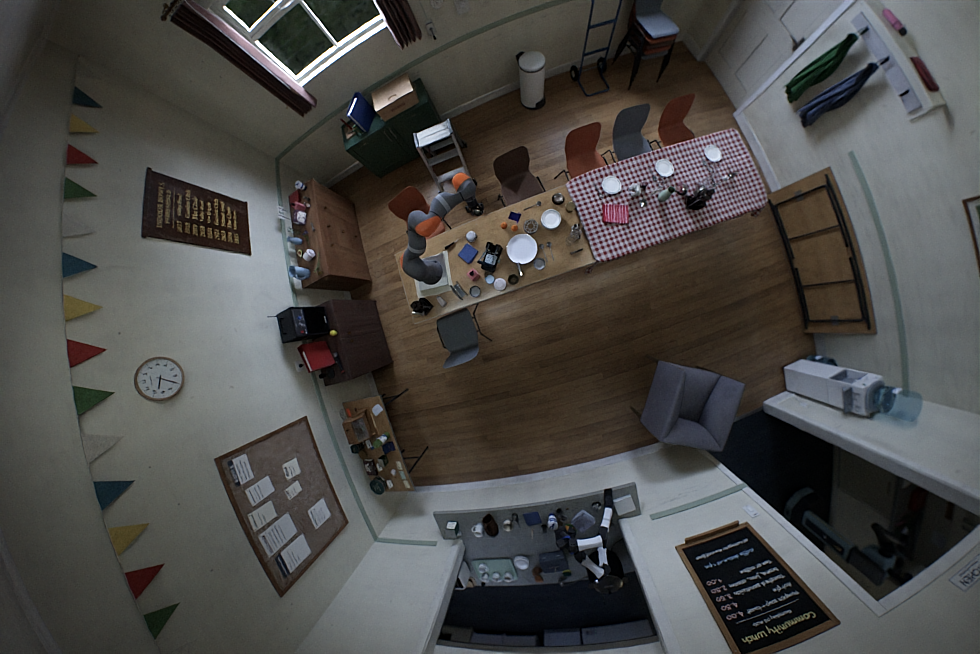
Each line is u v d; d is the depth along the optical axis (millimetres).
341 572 1631
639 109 1730
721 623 621
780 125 1549
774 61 1323
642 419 2079
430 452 3005
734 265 2109
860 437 940
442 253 2184
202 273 1493
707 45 1854
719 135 1540
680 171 1663
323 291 2825
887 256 936
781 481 1847
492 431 2800
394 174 3129
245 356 1686
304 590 1280
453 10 1603
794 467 1807
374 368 2673
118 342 870
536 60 2061
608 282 2483
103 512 539
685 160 1647
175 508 863
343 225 2872
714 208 1595
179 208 1358
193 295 1393
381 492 2312
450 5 1553
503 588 2747
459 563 1760
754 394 2024
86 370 681
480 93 2659
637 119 1834
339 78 1908
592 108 2480
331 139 2603
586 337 2543
